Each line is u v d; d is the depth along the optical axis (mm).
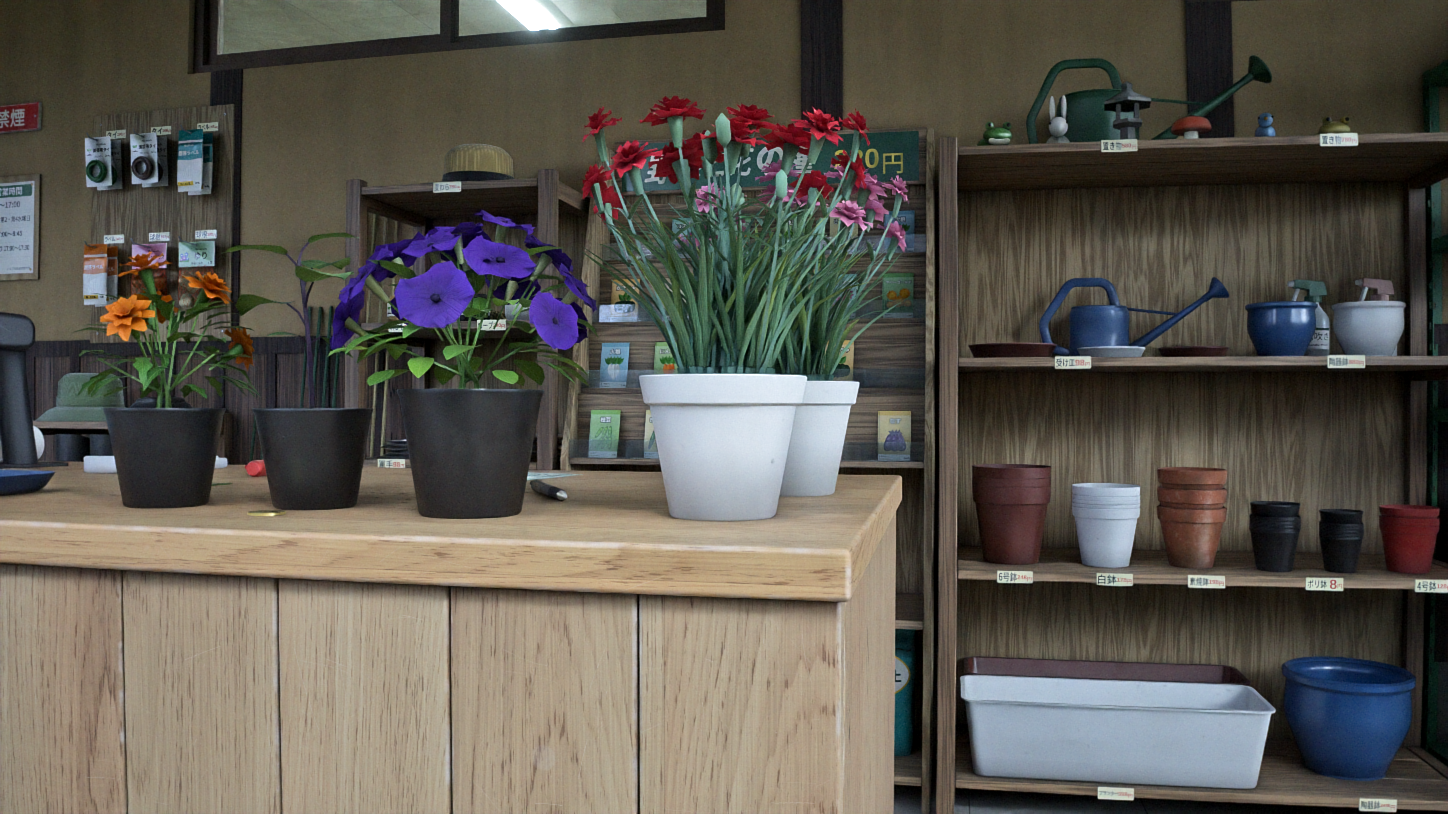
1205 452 2702
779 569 612
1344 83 2642
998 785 2384
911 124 2862
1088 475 2760
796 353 955
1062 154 2384
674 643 636
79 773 723
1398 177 2558
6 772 736
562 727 651
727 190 726
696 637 634
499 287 872
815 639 619
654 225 791
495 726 659
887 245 2777
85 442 3046
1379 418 2617
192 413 818
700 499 746
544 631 653
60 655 725
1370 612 2621
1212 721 2297
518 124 3087
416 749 670
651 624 639
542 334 718
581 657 648
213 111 3276
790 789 622
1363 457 2625
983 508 2504
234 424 3277
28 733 731
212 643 700
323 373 3207
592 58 3042
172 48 3324
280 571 676
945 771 2402
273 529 685
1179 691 2511
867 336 2646
